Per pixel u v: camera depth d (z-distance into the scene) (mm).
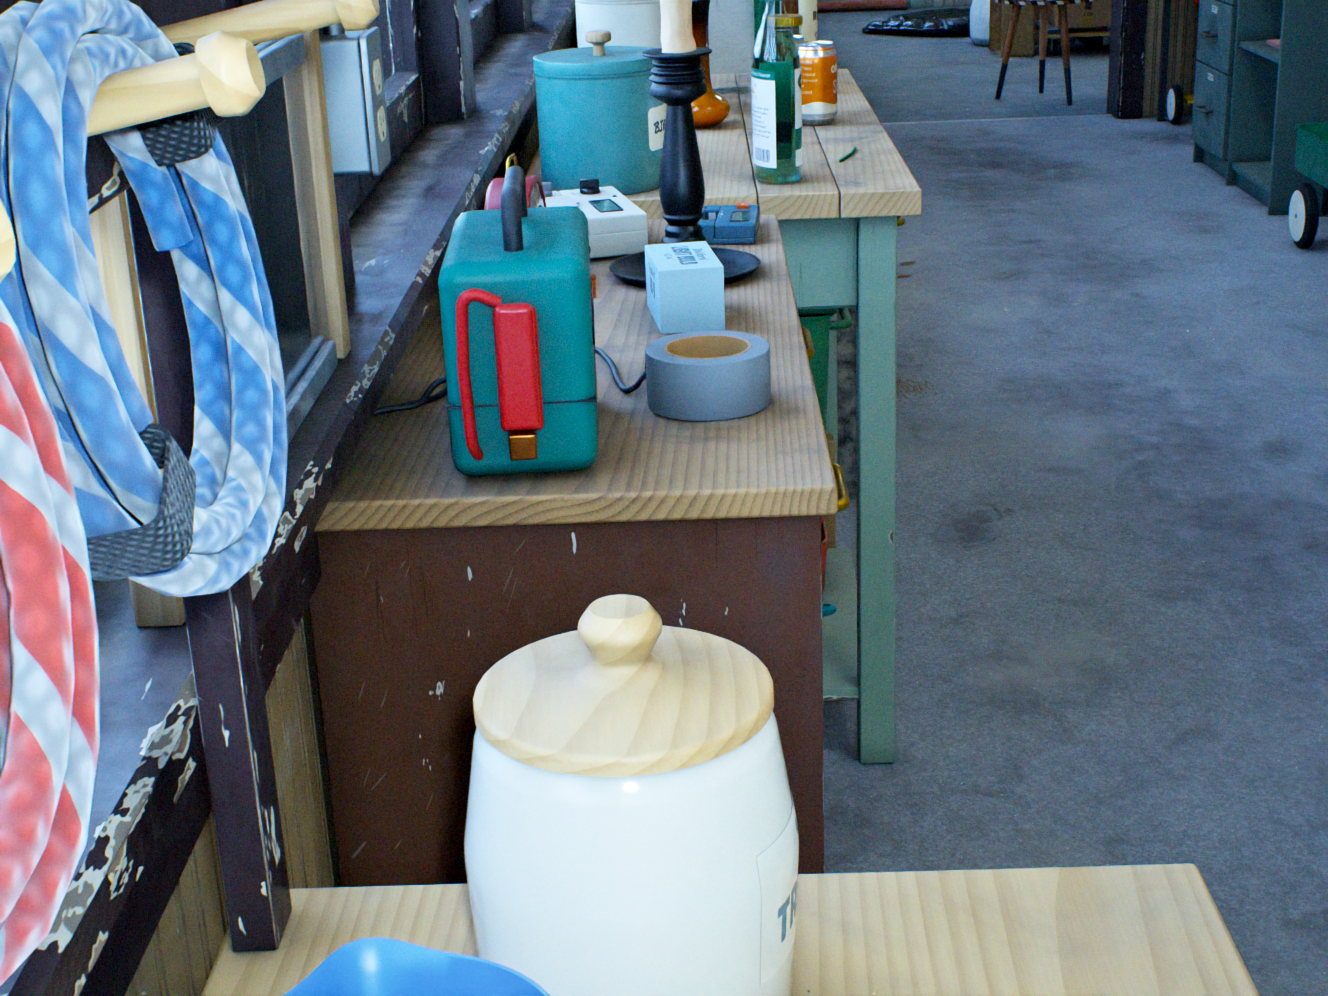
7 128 423
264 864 847
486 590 1402
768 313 1822
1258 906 2304
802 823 1470
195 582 472
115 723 869
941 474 3807
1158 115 7663
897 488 3741
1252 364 4433
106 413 423
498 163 2362
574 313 1350
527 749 707
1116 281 5227
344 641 1419
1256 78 6266
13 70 436
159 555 438
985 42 10098
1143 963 828
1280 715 2771
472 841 749
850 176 2461
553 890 714
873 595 2586
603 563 1394
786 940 762
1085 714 2798
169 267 749
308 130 1375
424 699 1435
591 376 1373
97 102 467
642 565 1394
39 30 435
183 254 554
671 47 1891
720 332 1581
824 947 849
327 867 1476
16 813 342
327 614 1411
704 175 2509
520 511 1369
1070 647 3018
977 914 869
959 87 8763
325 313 1400
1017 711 2816
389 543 1390
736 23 4674
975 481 3761
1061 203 6234
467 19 2583
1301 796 2548
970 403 4240
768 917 740
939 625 3118
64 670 369
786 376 1621
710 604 1404
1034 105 8179
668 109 1921
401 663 1425
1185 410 4131
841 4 11993
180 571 465
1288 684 2863
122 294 908
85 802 365
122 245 899
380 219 1929
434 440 1495
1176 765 2642
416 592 1404
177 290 753
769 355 1534
